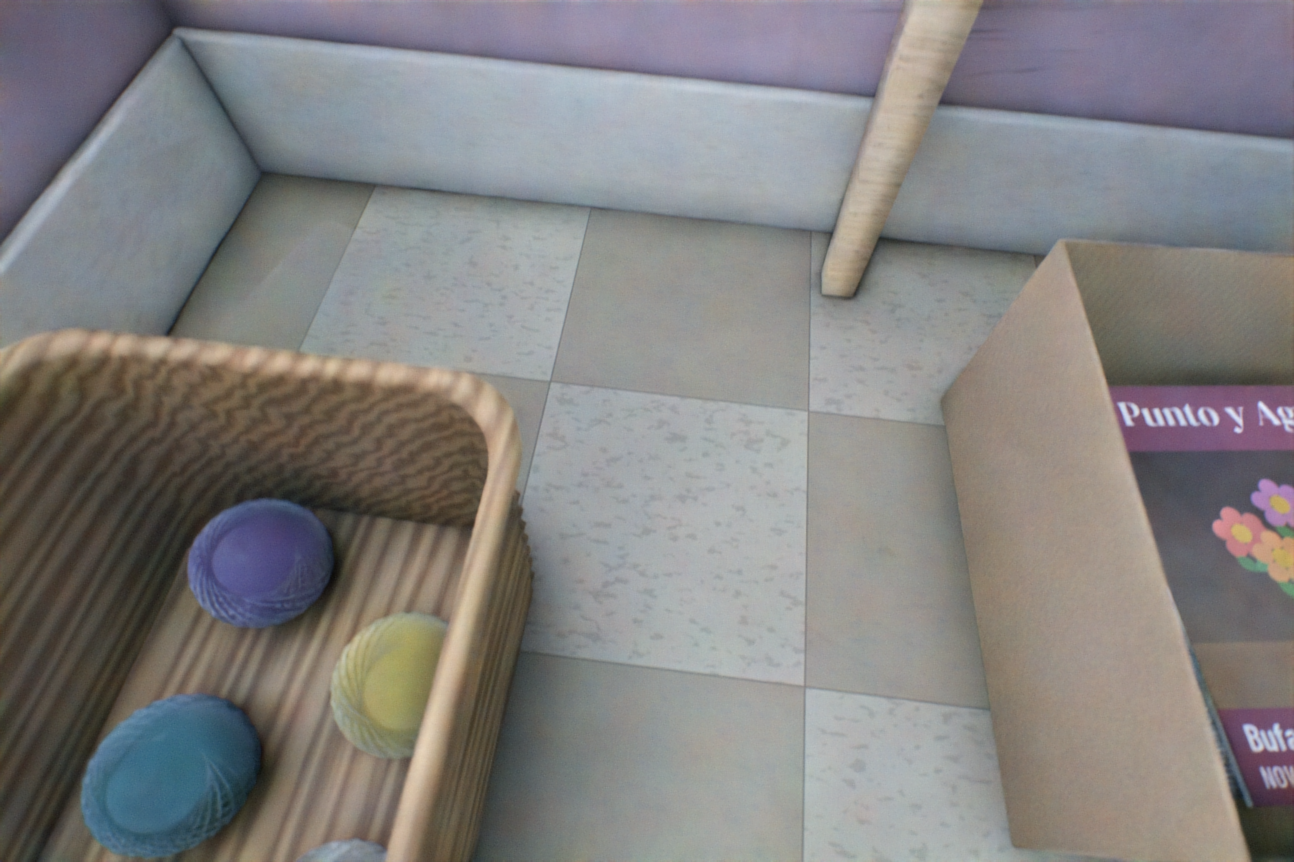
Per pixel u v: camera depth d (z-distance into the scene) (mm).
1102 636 369
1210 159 587
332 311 639
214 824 397
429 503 506
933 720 482
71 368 388
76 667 433
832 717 480
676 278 673
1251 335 506
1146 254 443
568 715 475
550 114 622
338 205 706
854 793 457
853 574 532
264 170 721
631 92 594
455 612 314
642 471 569
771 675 493
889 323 654
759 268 683
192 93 613
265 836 429
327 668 479
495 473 347
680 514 551
